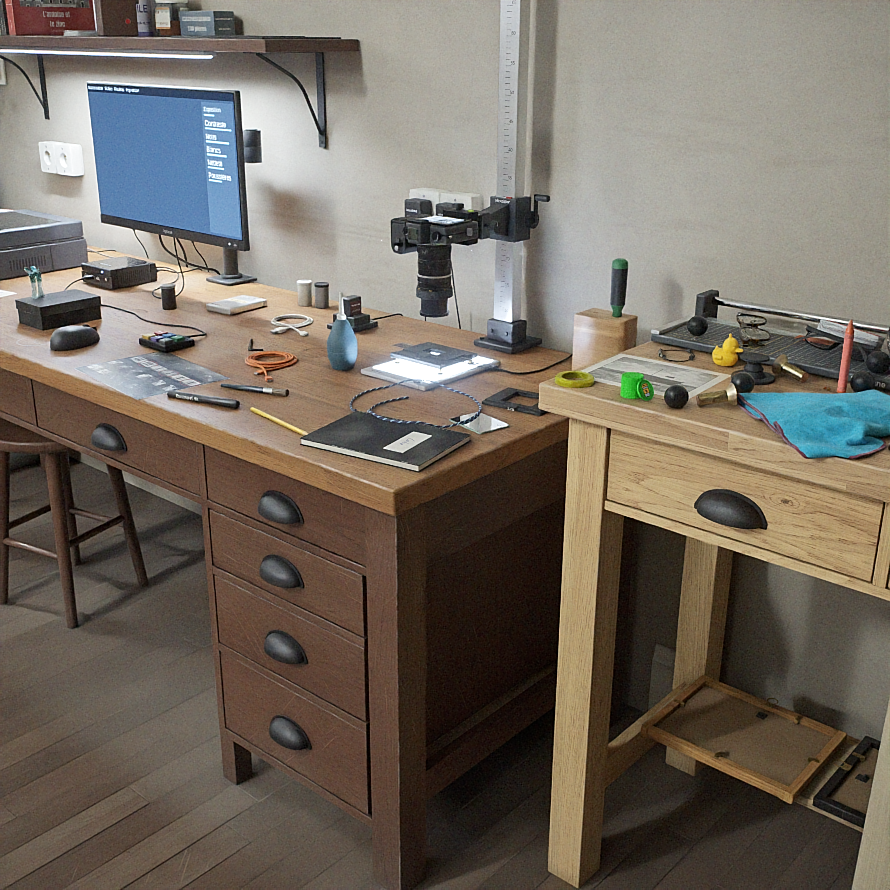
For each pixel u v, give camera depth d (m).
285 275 2.650
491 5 2.056
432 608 1.765
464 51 2.125
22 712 2.262
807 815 1.975
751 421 1.383
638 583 2.192
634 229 1.983
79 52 2.594
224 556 1.865
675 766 2.101
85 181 3.111
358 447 1.595
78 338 2.113
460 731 1.947
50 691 2.332
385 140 2.321
